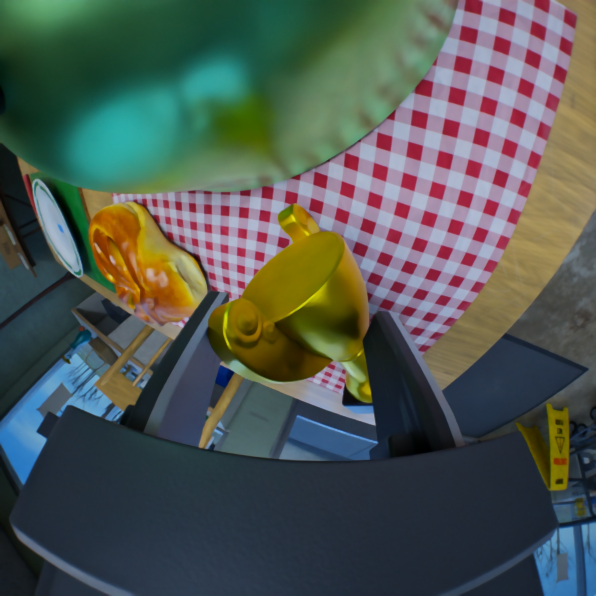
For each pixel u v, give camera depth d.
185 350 0.054
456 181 0.086
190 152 0.052
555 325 0.684
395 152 0.090
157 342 1.549
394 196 0.104
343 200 0.115
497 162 0.071
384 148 0.091
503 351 0.888
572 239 0.069
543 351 0.778
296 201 0.125
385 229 0.116
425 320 0.140
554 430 0.808
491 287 0.108
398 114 0.078
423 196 0.098
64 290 1.595
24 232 1.051
